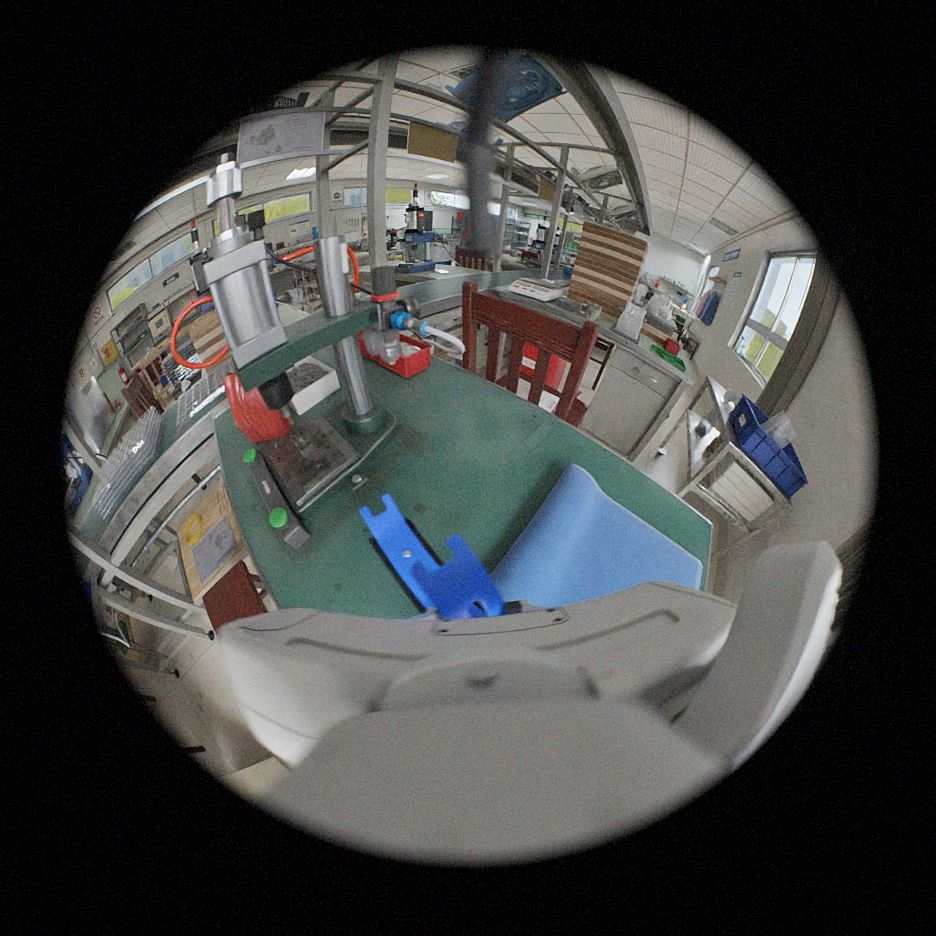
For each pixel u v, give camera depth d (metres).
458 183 4.359
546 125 0.907
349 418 0.379
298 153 0.220
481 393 0.537
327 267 0.202
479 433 0.458
